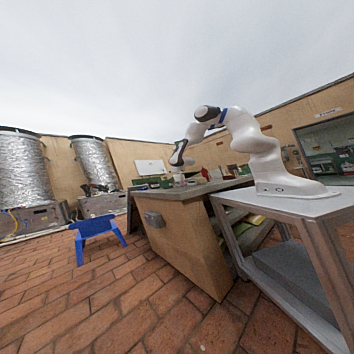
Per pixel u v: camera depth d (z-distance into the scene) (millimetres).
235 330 410
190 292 564
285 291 429
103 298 590
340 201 291
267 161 437
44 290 686
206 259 517
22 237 1537
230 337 394
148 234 934
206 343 387
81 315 523
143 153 4382
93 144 3047
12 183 2042
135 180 3796
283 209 286
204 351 370
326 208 260
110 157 3866
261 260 507
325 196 327
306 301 373
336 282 230
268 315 440
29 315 553
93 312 530
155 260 822
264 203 352
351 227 912
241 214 822
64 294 643
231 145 455
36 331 484
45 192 2313
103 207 2353
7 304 625
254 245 805
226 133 3482
